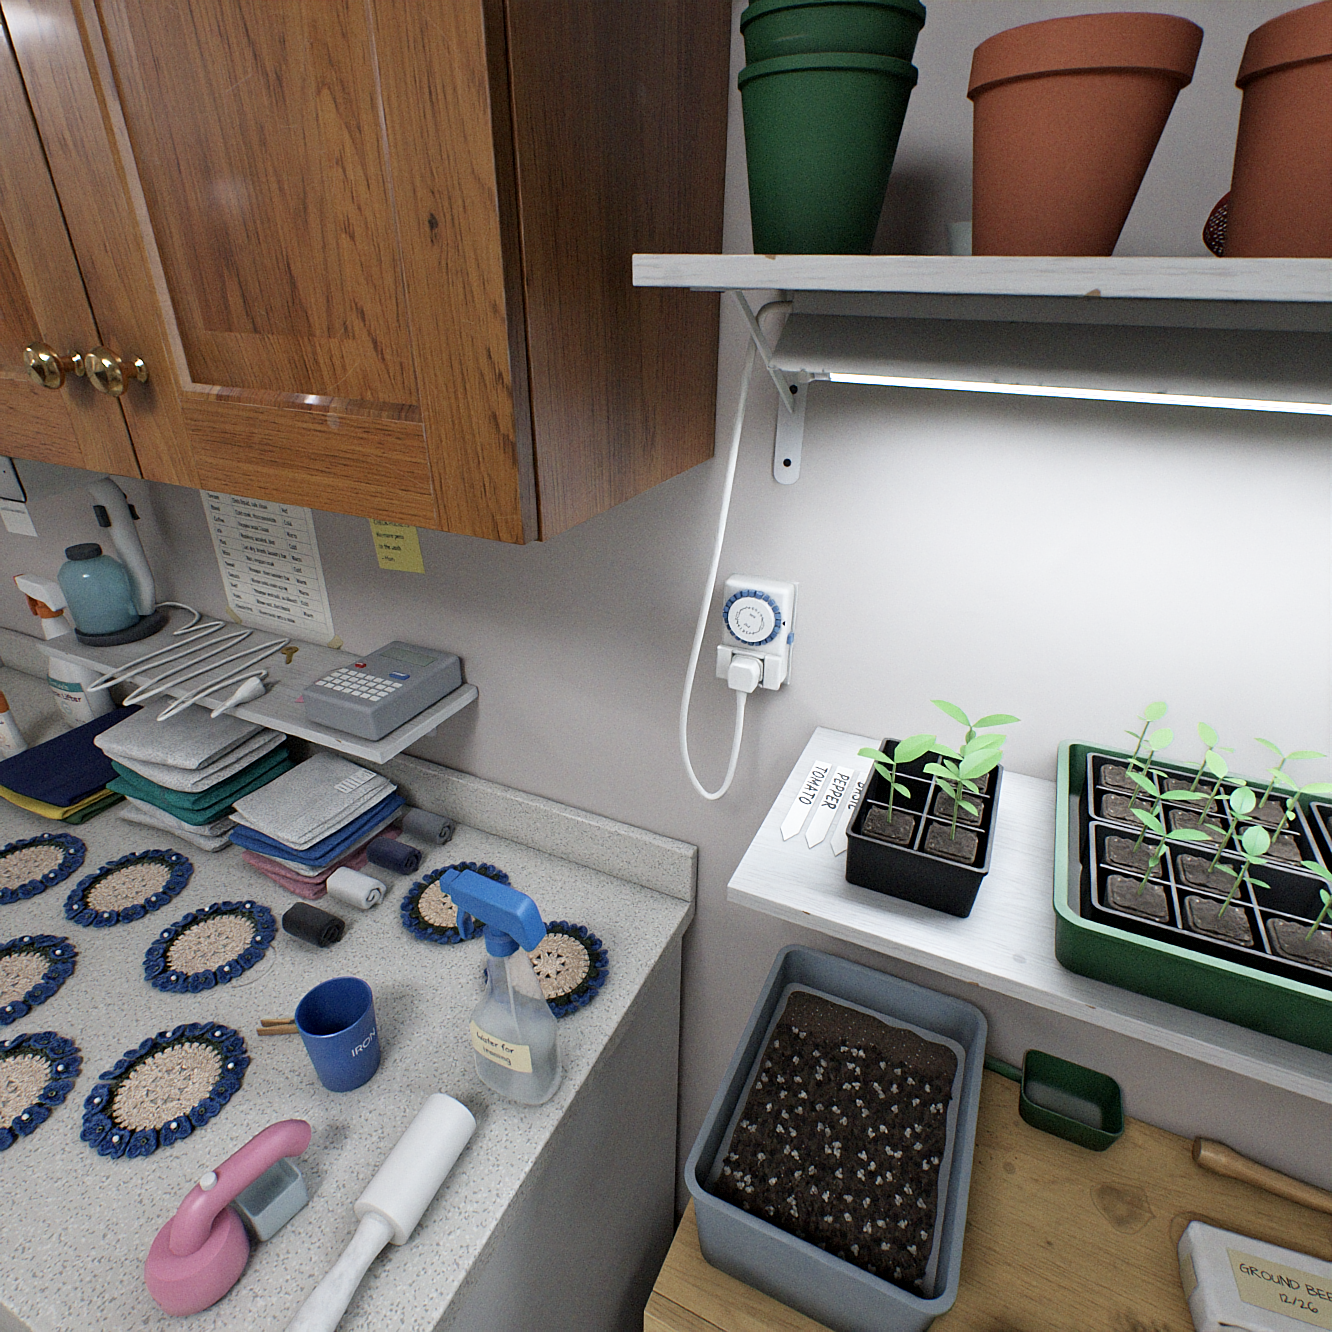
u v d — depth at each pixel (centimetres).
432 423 48.0
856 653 77.2
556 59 41.9
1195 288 33.7
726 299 68.3
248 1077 76.8
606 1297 104.6
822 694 80.8
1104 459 61.1
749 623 76.0
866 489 70.0
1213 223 49.2
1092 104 34.4
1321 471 55.7
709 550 79.4
